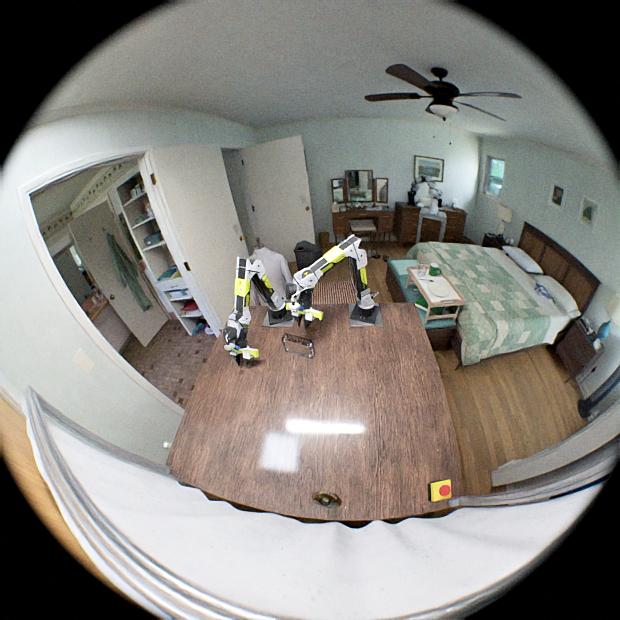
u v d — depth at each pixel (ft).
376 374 2.735
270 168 7.730
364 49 1.495
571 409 2.220
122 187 3.599
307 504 1.547
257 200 8.802
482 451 3.050
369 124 7.574
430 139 7.478
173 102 2.312
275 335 3.566
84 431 0.821
